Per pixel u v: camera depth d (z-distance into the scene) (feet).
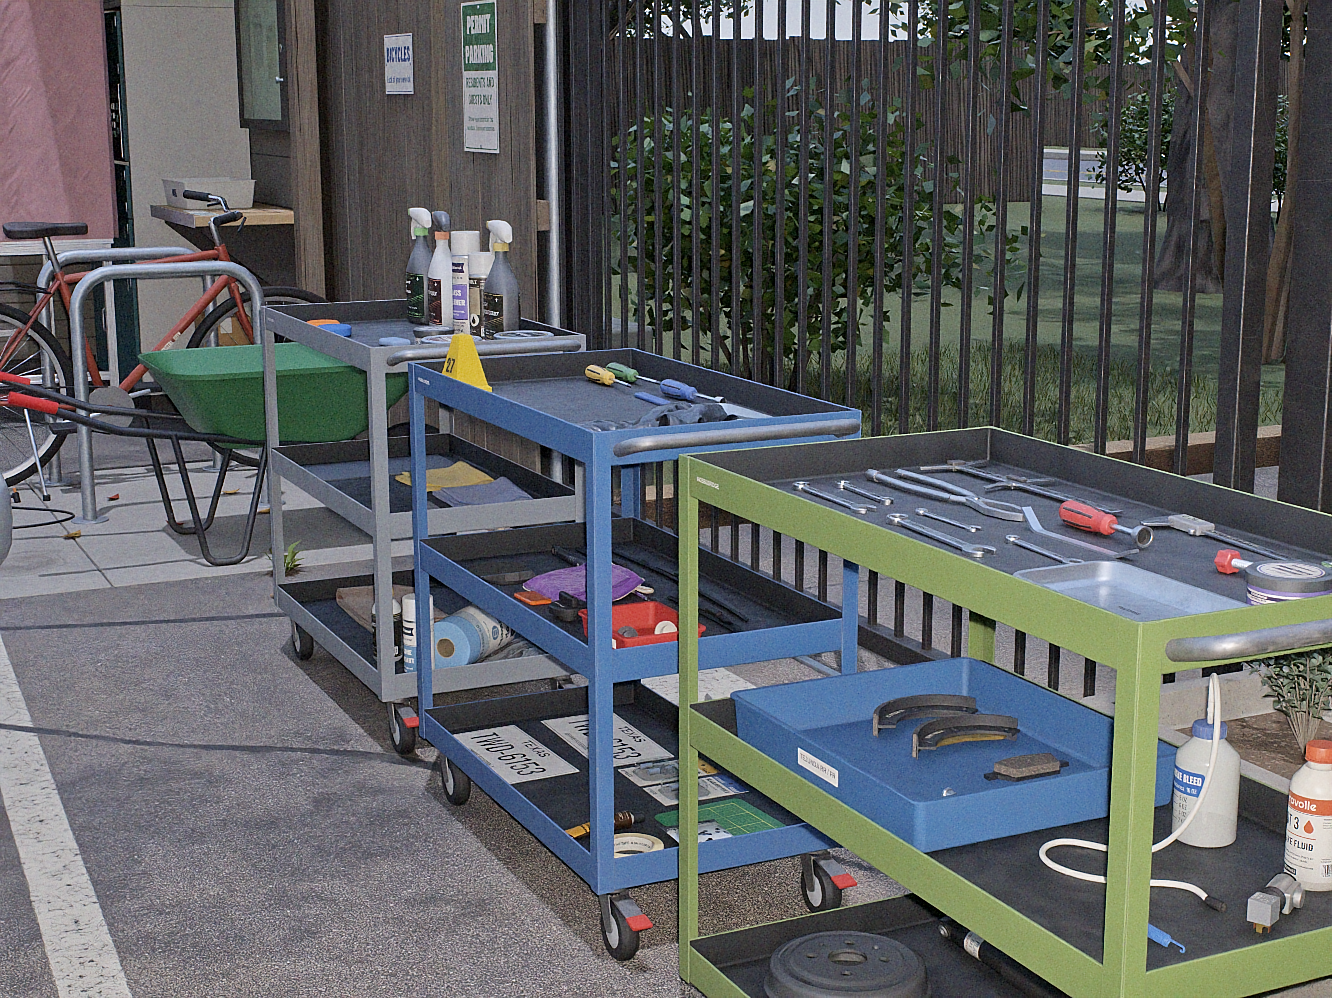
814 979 8.683
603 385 12.170
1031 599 6.340
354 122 23.931
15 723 14.084
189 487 18.406
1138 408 11.512
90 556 19.096
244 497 21.849
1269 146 10.438
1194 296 11.046
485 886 11.177
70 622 16.764
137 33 26.195
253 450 24.785
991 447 9.284
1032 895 7.132
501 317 13.750
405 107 22.137
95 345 33.767
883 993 8.574
